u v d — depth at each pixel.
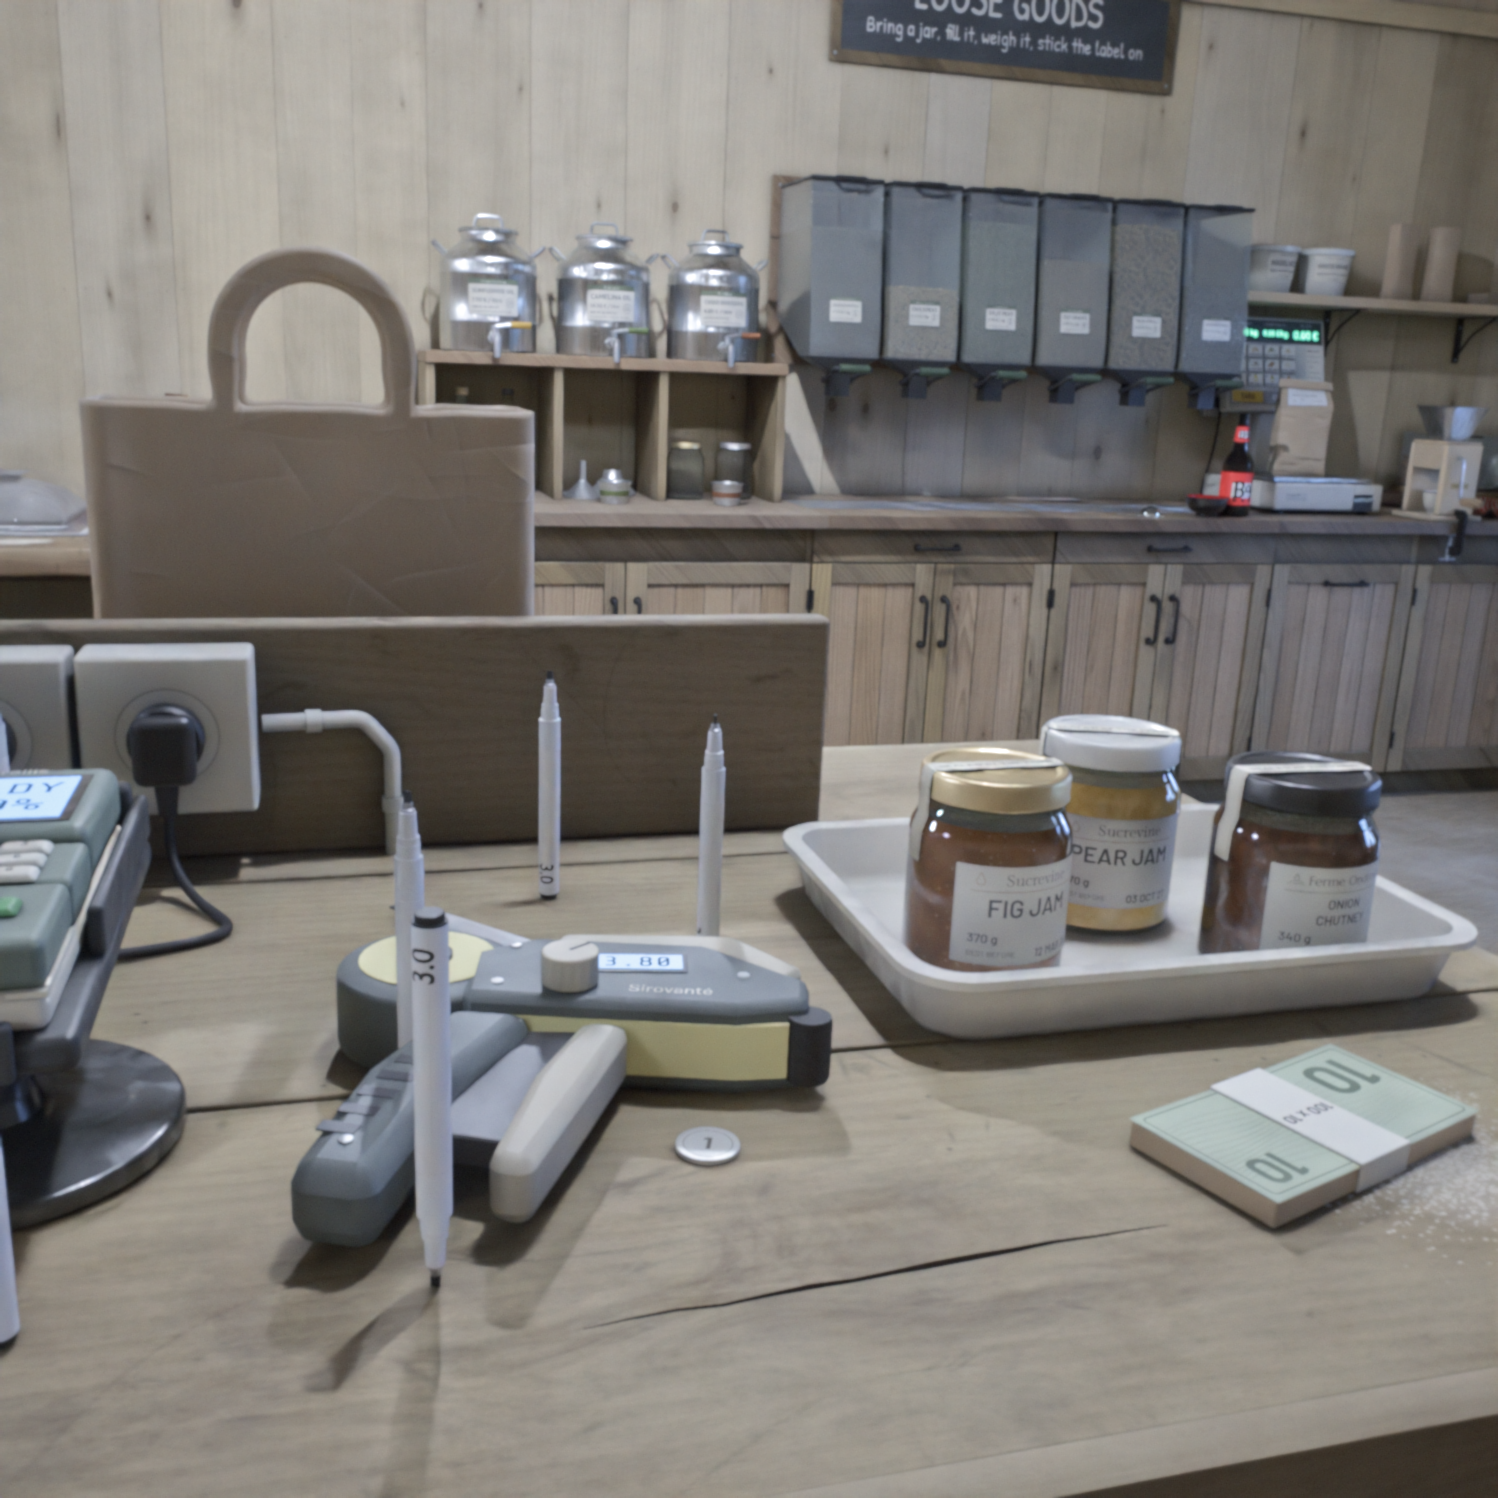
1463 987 0.689
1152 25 4.124
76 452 3.679
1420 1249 0.477
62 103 3.478
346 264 0.803
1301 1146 0.518
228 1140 0.514
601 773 0.842
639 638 0.828
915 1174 0.510
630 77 3.803
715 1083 0.556
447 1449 0.373
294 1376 0.398
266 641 0.773
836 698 3.809
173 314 3.658
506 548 0.866
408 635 0.792
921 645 3.799
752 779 0.869
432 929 0.404
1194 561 3.982
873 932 0.633
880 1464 0.374
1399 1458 0.396
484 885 0.771
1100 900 0.719
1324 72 4.317
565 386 3.961
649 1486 0.364
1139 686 4.036
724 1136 0.526
